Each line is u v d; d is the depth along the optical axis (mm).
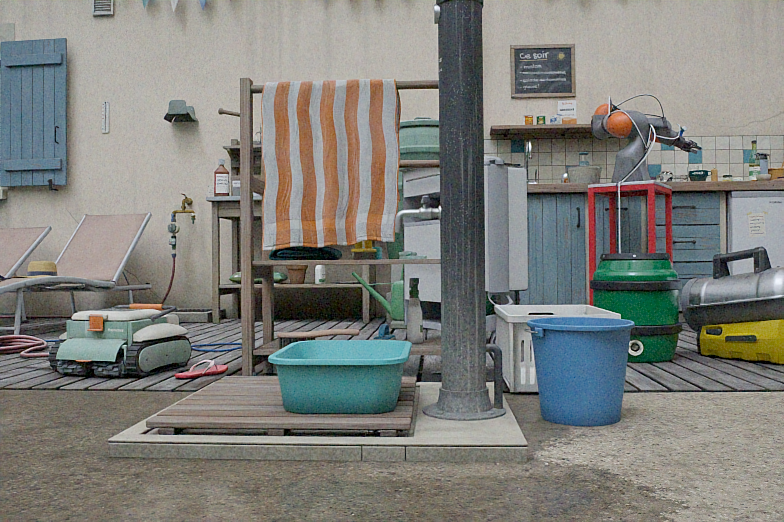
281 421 1537
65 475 1357
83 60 5327
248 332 2284
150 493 1252
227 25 5254
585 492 1238
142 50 5297
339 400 1599
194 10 5271
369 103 2258
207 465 1428
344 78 5197
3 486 1286
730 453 1466
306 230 2275
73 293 4988
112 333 2528
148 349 2518
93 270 4754
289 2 5224
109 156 5312
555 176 5068
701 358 2836
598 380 1719
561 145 5065
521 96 5098
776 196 4358
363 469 1395
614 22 5070
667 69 5045
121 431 1720
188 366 2769
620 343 1733
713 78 5023
